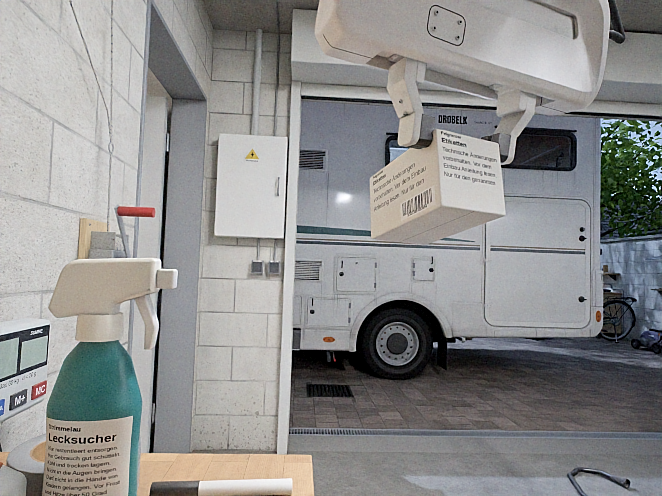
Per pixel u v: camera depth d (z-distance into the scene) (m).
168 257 2.403
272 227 2.470
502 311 4.197
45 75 0.954
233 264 2.543
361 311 4.109
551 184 4.289
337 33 0.231
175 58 1.968
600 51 0.286
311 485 0.446
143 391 2.313
